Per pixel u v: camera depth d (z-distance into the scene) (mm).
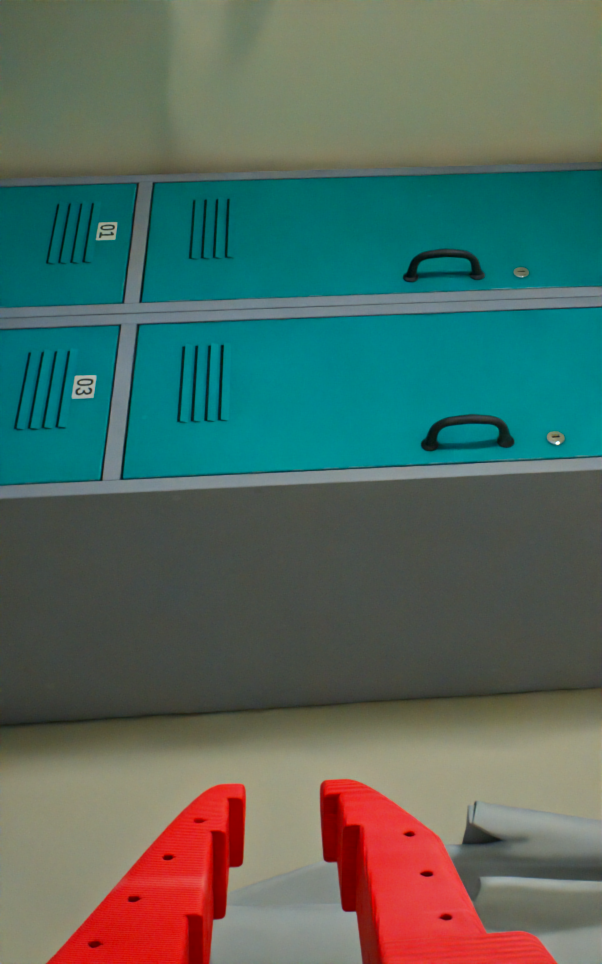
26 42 1890
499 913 1571
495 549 1690
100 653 1756
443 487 1605
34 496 1552
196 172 2059
